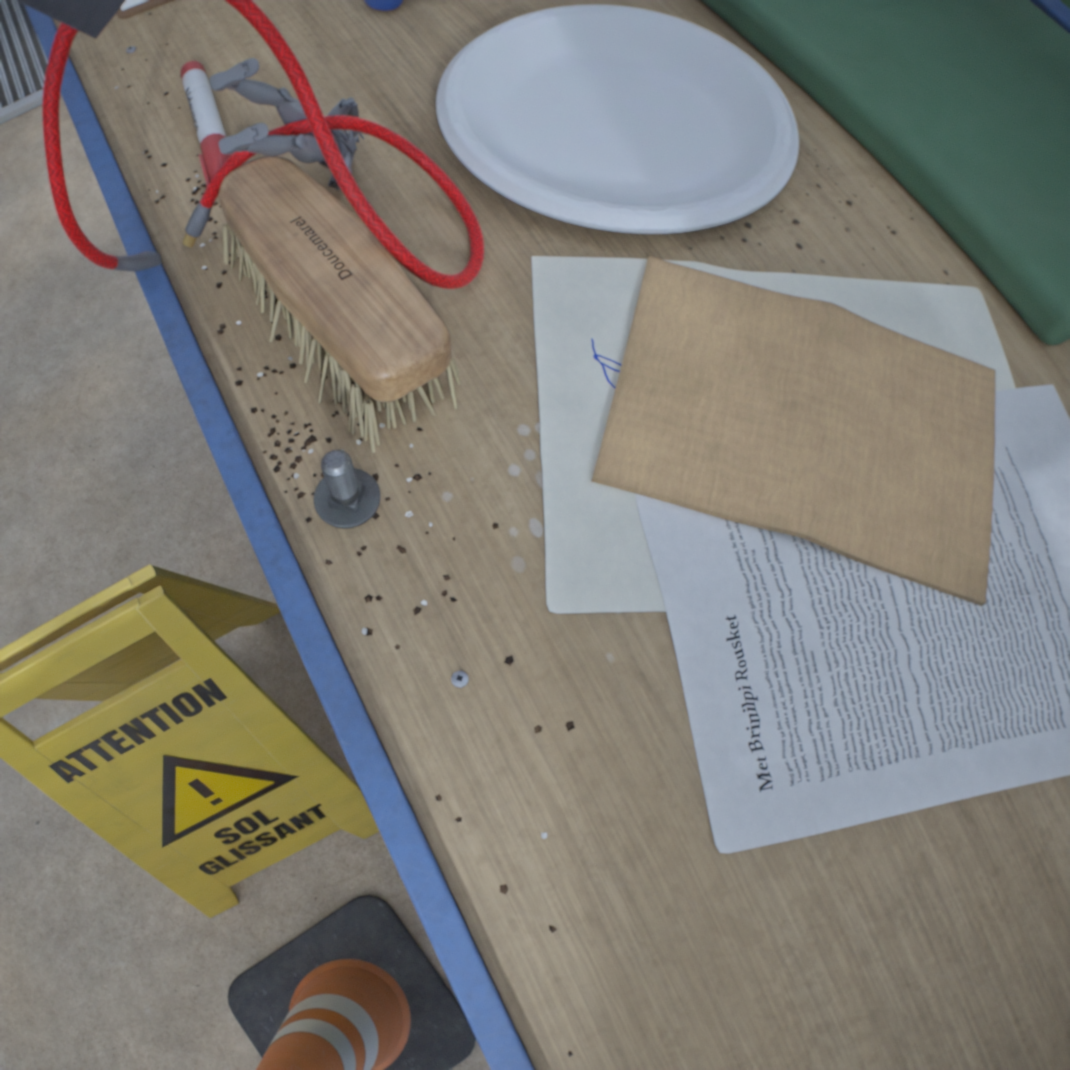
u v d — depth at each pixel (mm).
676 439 379
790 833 338
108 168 450
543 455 388
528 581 376
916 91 398
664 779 350
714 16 462
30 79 1593
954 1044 309
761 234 412
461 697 366
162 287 421
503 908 343
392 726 366
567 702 361
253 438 405
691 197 412
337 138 414
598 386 395
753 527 370
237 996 1091
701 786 347
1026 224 369
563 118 440
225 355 419
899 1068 309
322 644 364
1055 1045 302
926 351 382
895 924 325
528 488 386
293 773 907
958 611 353
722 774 347
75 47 506
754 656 357
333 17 486
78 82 478
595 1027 328
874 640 354
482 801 355
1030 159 380
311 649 364
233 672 718
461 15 477
